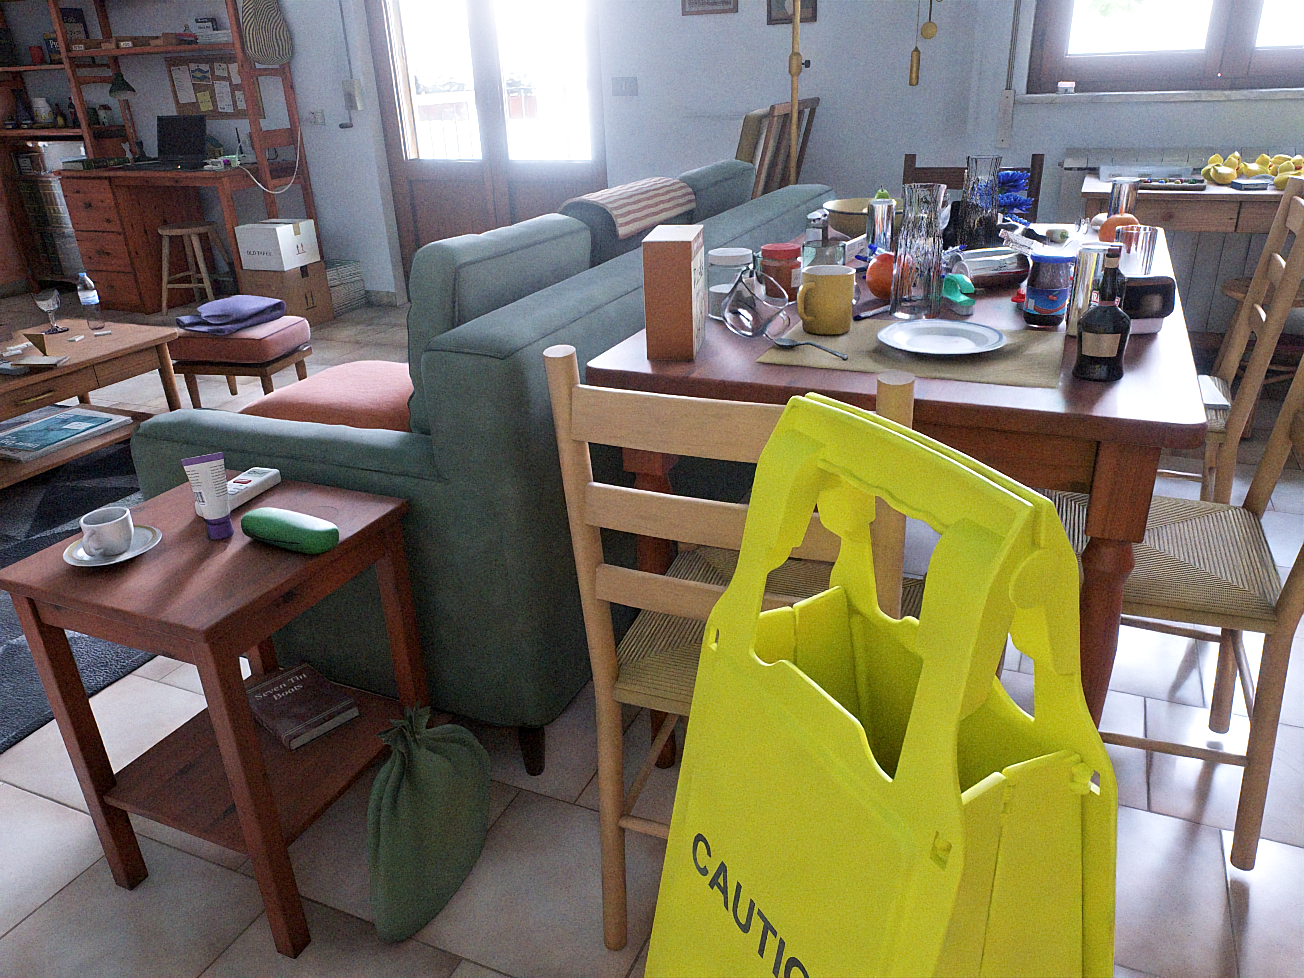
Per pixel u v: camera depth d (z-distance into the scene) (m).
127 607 1.166
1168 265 1.833
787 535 0.578
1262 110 3.268
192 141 4.879
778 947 0.582
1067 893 0.551
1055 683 0.504
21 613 1.281
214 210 5.358
